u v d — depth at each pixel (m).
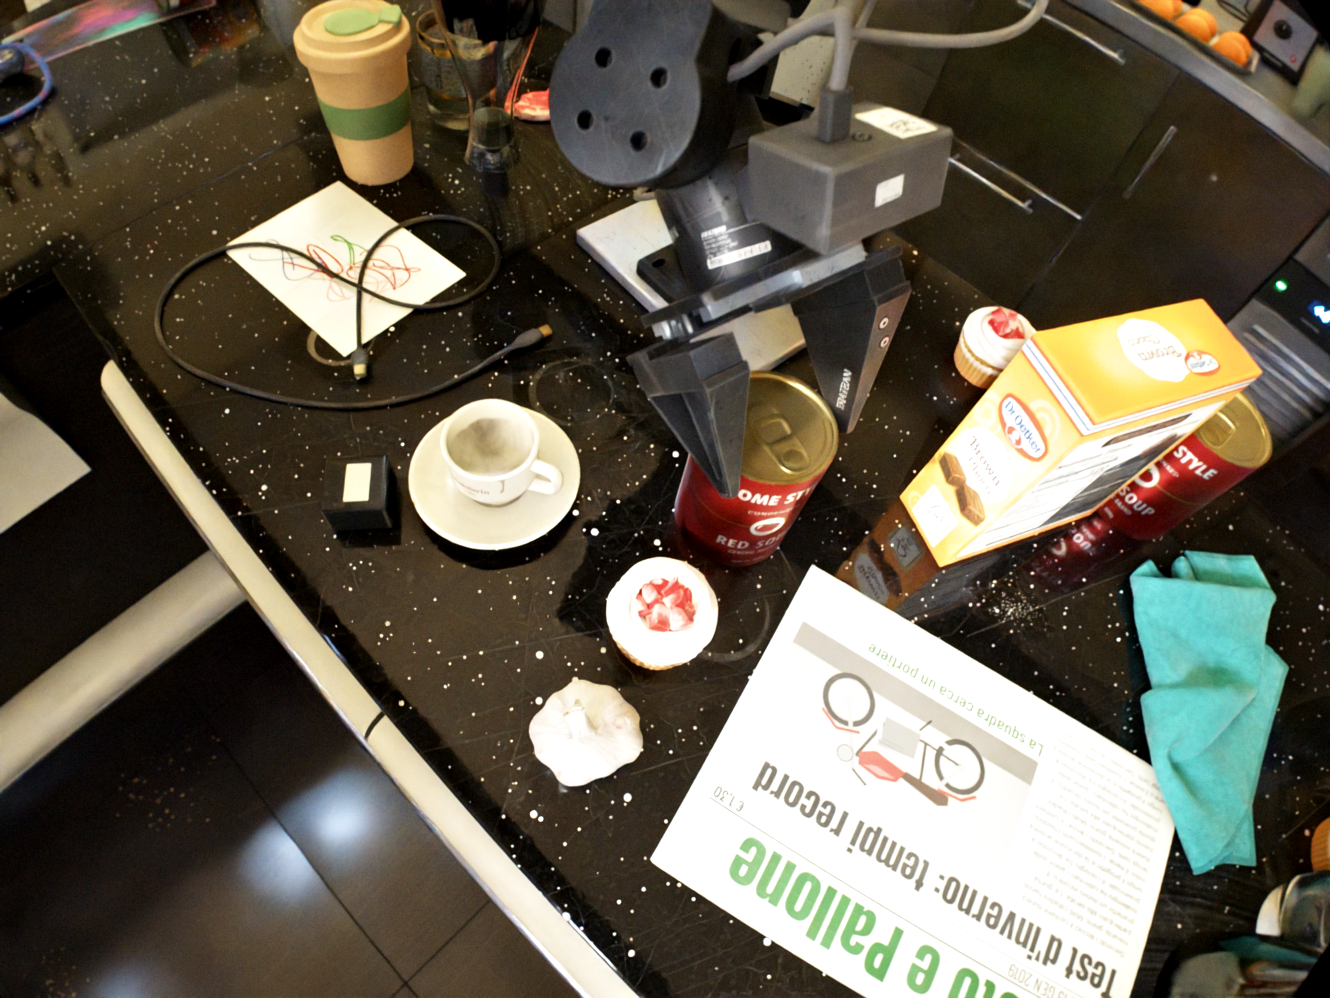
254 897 1.101
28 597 0.815
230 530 0.492
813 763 0.410
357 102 0.551
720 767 0.404
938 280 0.648
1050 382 0.362
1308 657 0.488
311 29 0.522
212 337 0.526
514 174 0.658
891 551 0.496
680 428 0.375
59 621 0.882
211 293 0.548
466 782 0.391
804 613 0.458
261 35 0.752
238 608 1.346
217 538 0.496
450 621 0.437
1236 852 0.406
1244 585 0.508
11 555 0.758
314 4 0.796
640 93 0.244
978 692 0.443
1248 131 1.121
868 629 0.457
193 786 1.174
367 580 0.444
